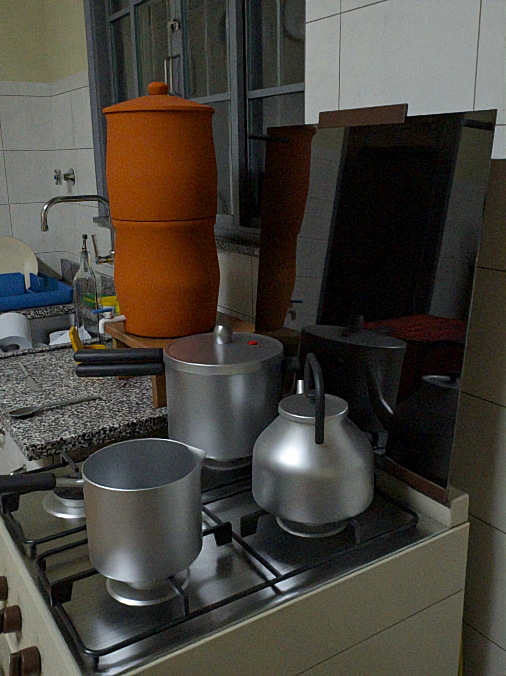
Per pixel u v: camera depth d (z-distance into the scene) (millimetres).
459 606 989
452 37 955
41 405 1315
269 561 867
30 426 1239
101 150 2254
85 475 795
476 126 806
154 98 1245
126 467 862
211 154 1297
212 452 1066
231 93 1531
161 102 1219
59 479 767
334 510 874
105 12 2141
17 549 902
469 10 924
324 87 1206
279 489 881
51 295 2252
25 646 833
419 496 982
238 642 759
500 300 955
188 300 1312
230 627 752
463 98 955
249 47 1504
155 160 1227
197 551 799
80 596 803
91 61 2188
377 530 935
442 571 946
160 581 807
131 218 1269
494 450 1005
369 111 994
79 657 705
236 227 1596
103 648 717
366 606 870
